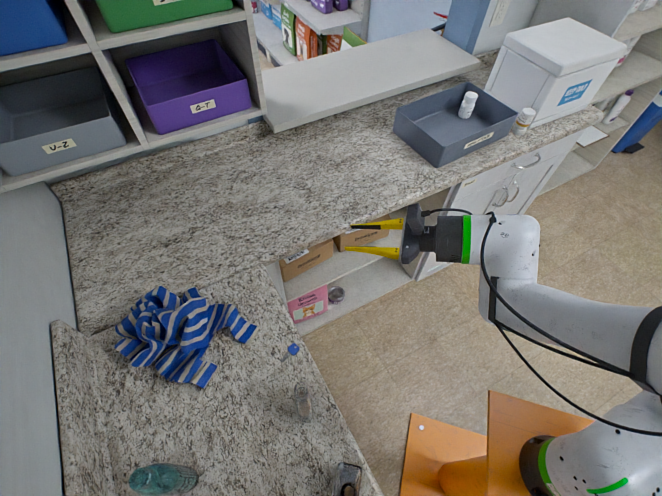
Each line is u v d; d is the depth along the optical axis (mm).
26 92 800
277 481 628
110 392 715
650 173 2441
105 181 1055
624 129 2055
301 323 1635
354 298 1713
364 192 1051
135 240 942
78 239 943
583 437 639
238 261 904
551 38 1148
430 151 1096
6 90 780
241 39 769
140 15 612
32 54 572
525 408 855
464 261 697
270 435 670
